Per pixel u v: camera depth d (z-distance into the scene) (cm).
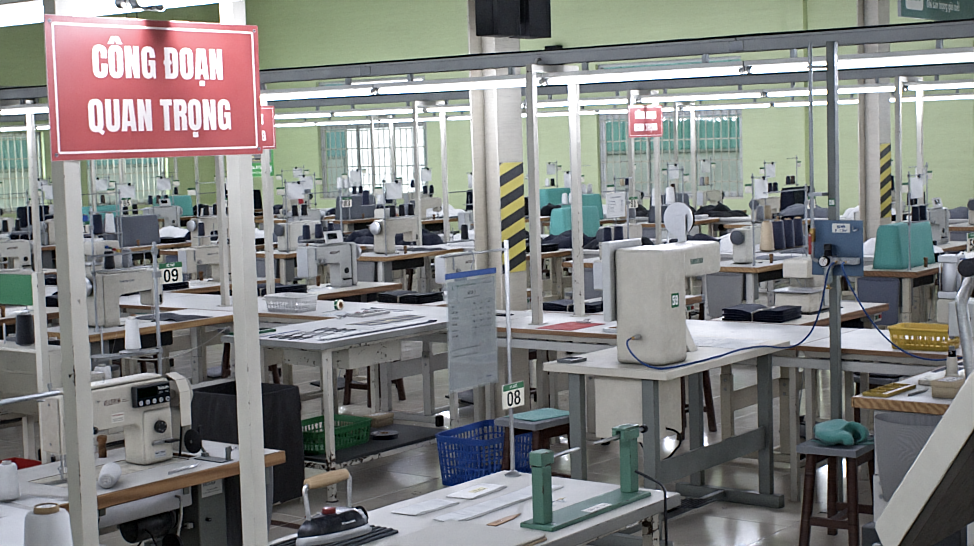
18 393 567.4
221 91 337.2
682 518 721.4
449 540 377.7
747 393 864.2
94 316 895.8
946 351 701.7
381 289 1107.1
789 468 821.7
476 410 861.2
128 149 317.8
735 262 1202.5
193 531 520.4
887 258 1119.1
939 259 613.2
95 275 877.3
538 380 908.8
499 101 934.6
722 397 847.7
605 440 415.1
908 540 274.4
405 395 1095.6
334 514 383.5
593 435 900.8
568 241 1427.7
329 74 947.3
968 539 570.2
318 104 1614.6
